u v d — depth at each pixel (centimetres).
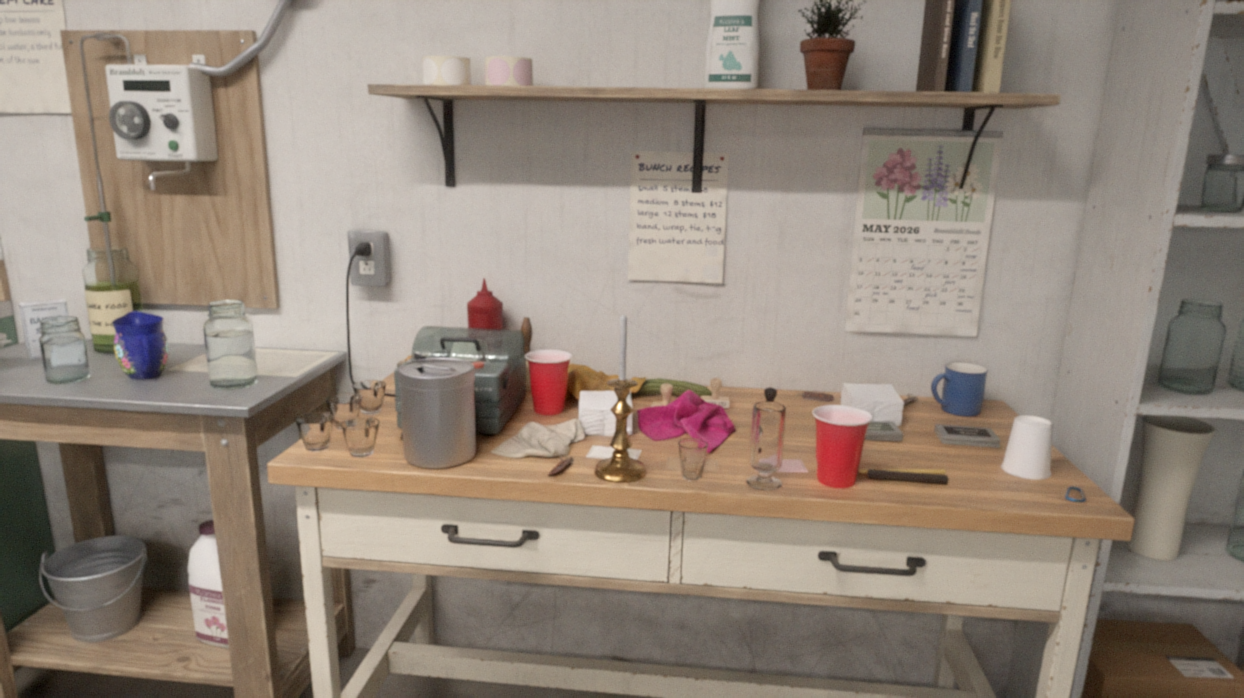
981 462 146.9
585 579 142.5
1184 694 166.6
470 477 136.4
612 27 172.5
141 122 175.4
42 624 199.1
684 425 155.7
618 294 187.0
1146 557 167.9
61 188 195.6
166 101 176.1
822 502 130.5
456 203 185.8
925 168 171.9
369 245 185.2
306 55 181.1
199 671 183.2
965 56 149.2
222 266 193.9
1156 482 164.0
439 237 188.3
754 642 205.8
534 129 179.7
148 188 191.0
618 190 181.0
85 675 205.7
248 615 171.3
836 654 204.1
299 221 191.0
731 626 205.3
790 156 175.1
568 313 189.4
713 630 206.2
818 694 172.7
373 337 196.3
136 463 212.7
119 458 212.9
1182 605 190.8
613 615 208.3
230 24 181.2
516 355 166.9
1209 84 160.8
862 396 165.1
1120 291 153.4
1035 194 171.5
